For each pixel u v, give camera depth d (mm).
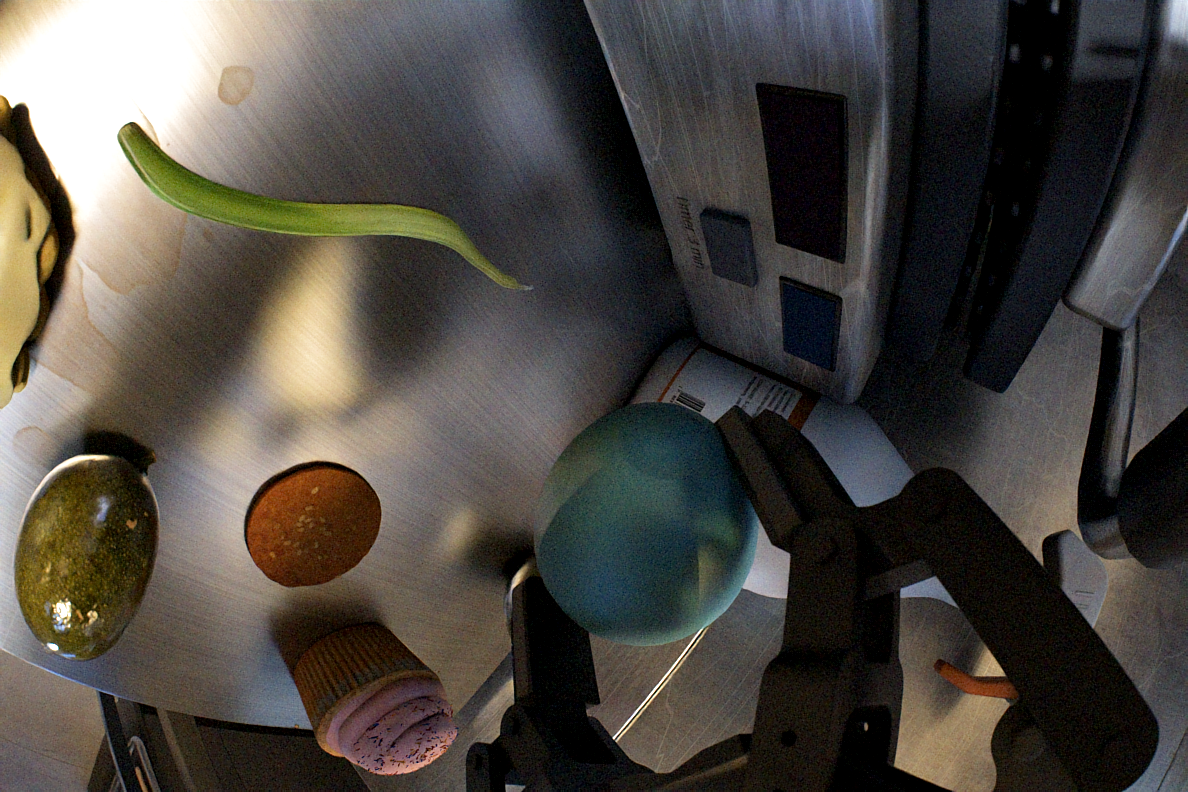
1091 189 83
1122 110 62
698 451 94
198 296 87
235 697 114
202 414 95
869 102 91
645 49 118
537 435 206
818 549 68
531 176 154
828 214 124
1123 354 110
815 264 145
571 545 97
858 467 192
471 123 129
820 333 168
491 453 188
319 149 99
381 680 134
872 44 79
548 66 140
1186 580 131
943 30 85
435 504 173
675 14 103
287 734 1049
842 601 61
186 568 96
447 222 133
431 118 119
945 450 266
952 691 181
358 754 116
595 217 185
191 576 98
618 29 117
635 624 97
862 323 152
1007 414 260
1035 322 127
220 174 82
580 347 207
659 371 249
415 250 132
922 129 112
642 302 230
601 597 95
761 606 253
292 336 111
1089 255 100
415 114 115
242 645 116
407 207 122
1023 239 112
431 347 149
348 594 151
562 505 100
